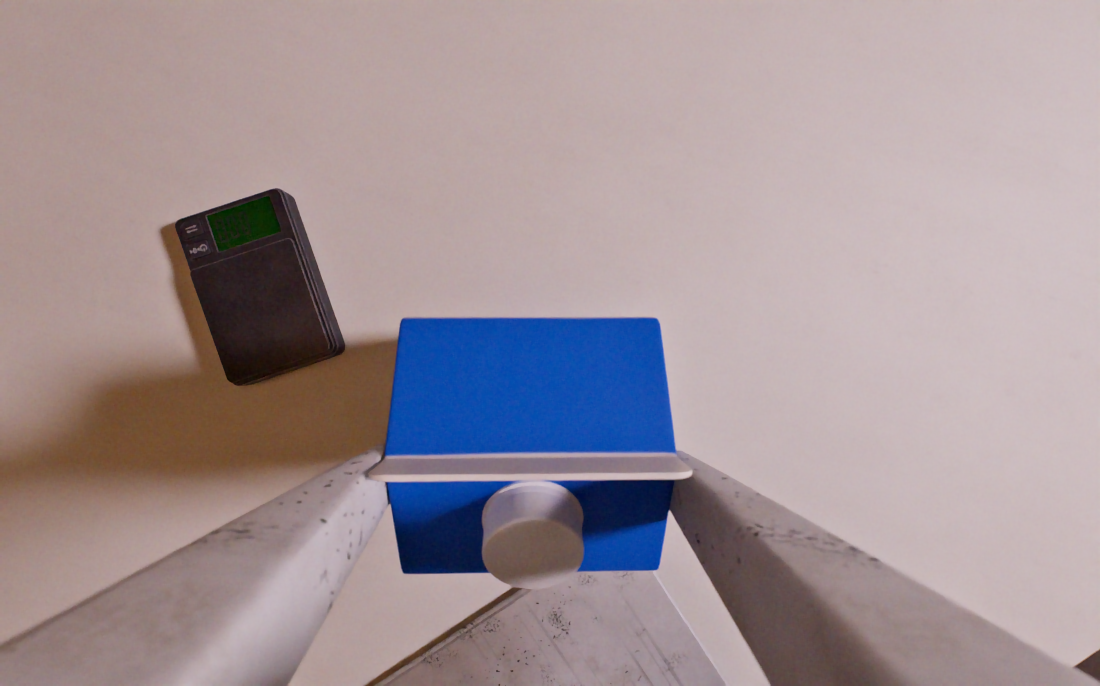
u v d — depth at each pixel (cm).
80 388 38.8
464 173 39.3
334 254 39.1
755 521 11.4
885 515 40.6
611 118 39.6
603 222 39.7
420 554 16.6
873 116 40.1
